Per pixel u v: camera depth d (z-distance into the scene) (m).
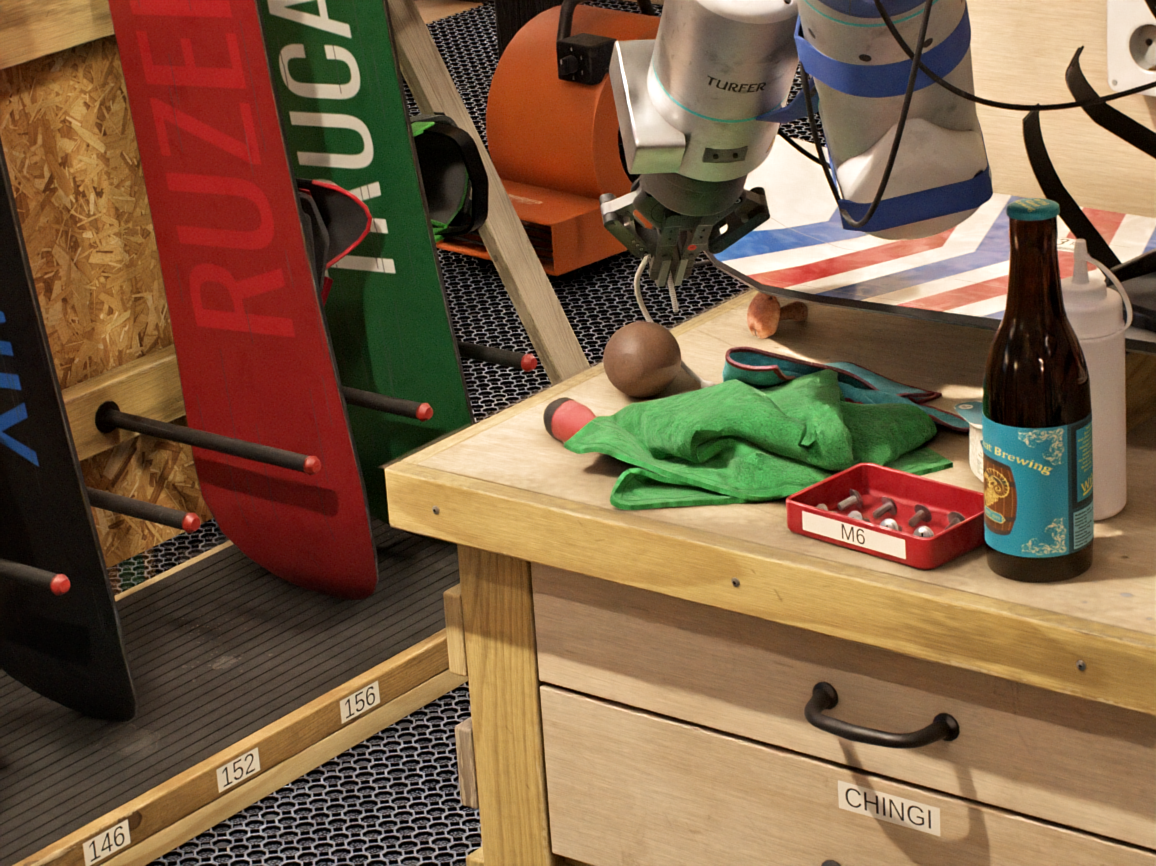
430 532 2.498
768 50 2.215
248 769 3.932
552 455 2.508
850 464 2.382
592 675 2.495
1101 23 2.732
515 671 2.546
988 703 2.266
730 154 2.311
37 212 4.265
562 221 5.669
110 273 4.385
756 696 2.398
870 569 2.266
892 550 2.266
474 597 2.549
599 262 5.853
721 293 5.639
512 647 2.540
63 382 4.351
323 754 4.036
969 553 2.278
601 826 2.540
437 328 4.332
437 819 3.889
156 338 4.473
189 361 4.330
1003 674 2.199
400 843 3.833
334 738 4.047
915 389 2.572
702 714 2.437
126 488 4.476
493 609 2.540
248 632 4.337
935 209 2.187
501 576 2.523
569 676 2.511
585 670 2.498
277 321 4.195
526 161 5.842
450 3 7.798
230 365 4.282
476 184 4.276
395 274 4.344
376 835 3.865
